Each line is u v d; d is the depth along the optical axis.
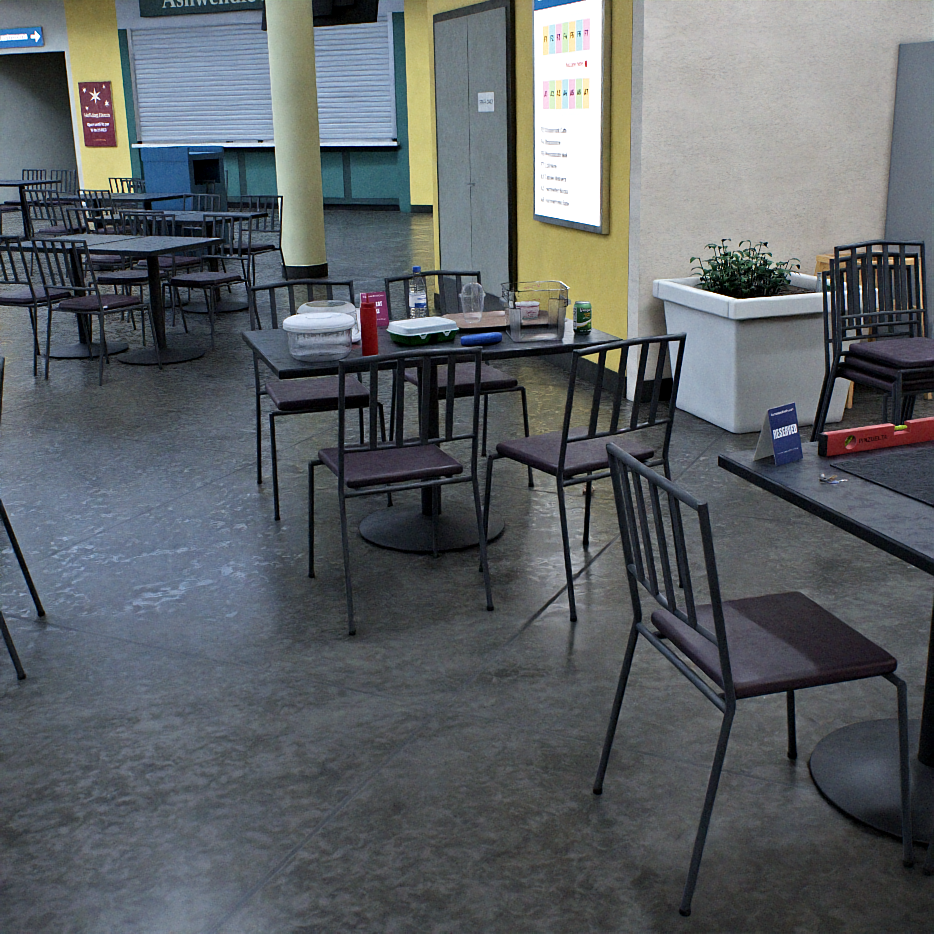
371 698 3.238
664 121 5.989
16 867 2.543
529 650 3.502
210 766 2.919
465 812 2.705
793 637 2.482
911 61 6.234
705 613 2.608
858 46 6.236
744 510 4.657
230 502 4.891
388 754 2.955
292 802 2.759
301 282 4.960
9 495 5.046
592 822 2.657
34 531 4.601
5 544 4.468
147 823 2.690
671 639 2.534
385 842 2.601
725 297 5.530
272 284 4.917
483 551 3.762
